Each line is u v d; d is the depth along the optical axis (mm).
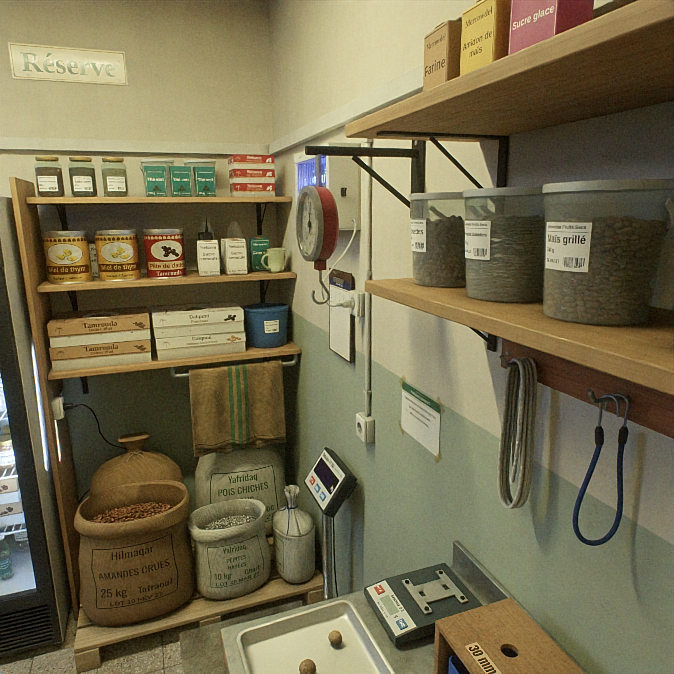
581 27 468
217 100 2527
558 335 589
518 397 1003
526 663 880
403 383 1527
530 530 1058
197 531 2233
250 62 2541
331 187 1655
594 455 794
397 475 1630
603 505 876
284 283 2712
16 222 1954
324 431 2296
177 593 2233
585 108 740
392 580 1227
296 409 2717
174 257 2320
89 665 2095
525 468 980
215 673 1949
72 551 2350
